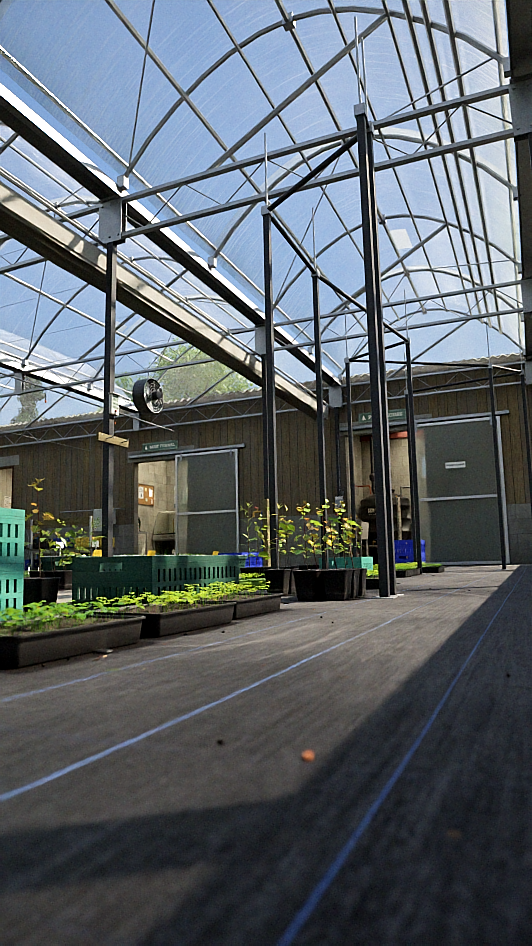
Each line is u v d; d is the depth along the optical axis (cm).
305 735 57.5
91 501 1221.8
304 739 56.2
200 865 33.0
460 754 50.6
